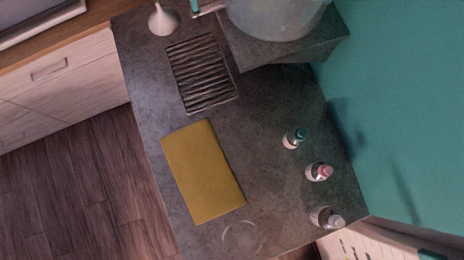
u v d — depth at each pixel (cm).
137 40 65.6
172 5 67.1
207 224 59.0
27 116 112.8
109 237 143.8
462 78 24.8
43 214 145.1
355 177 60.7
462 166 28.3
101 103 134.2
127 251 142.7
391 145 42.8
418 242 43.0
